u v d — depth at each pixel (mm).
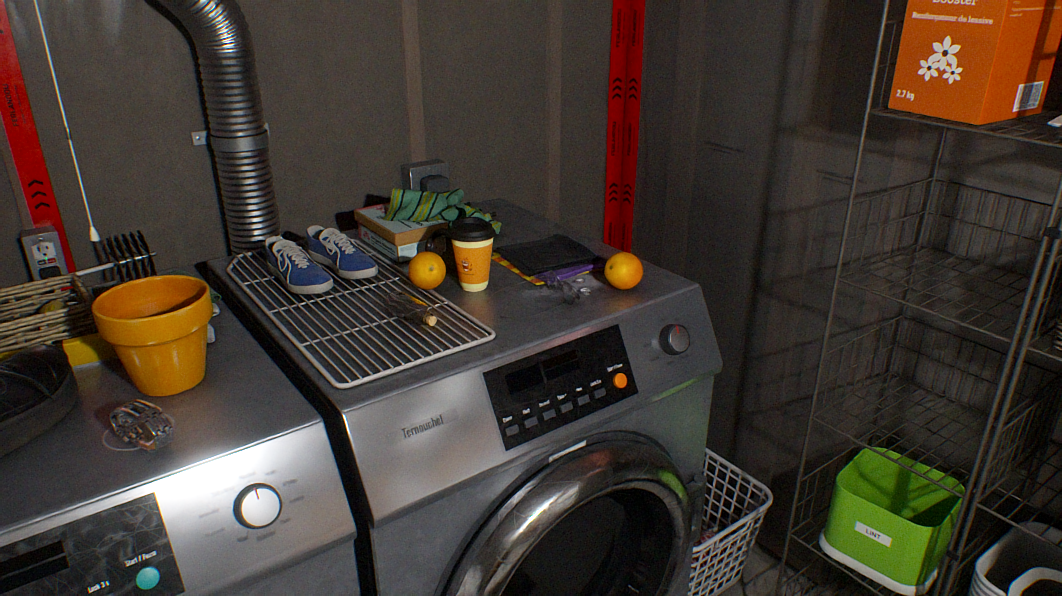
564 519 1152
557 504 1121
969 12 1087
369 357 1072
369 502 973
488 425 1079
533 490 1123
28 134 1288
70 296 1281
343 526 950
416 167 1731
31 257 1316
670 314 1295
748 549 1937
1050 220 1044
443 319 1207
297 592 955
